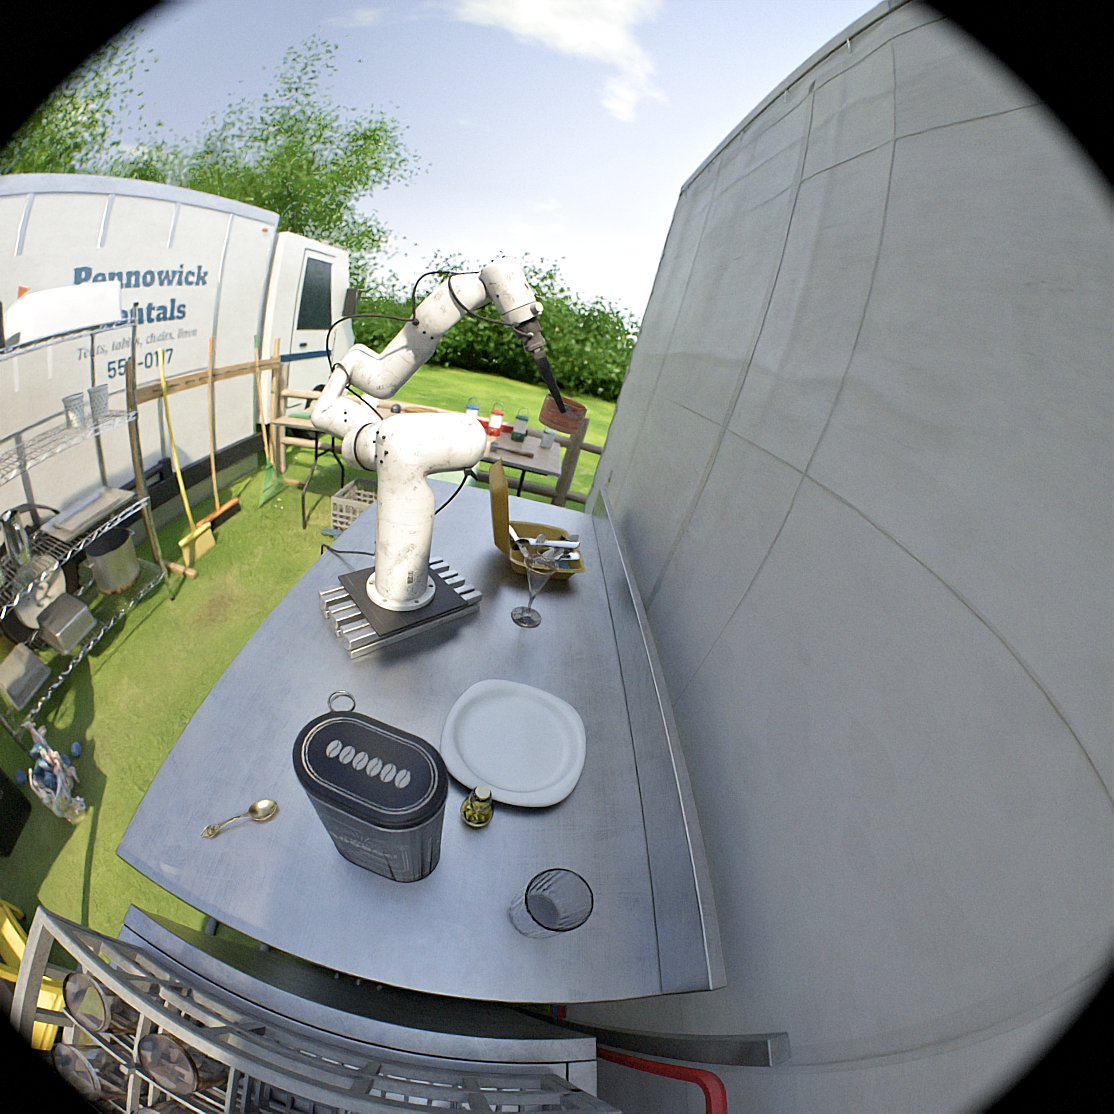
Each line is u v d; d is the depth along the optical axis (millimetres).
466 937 297
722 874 392
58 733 681
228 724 408
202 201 1031
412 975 245
